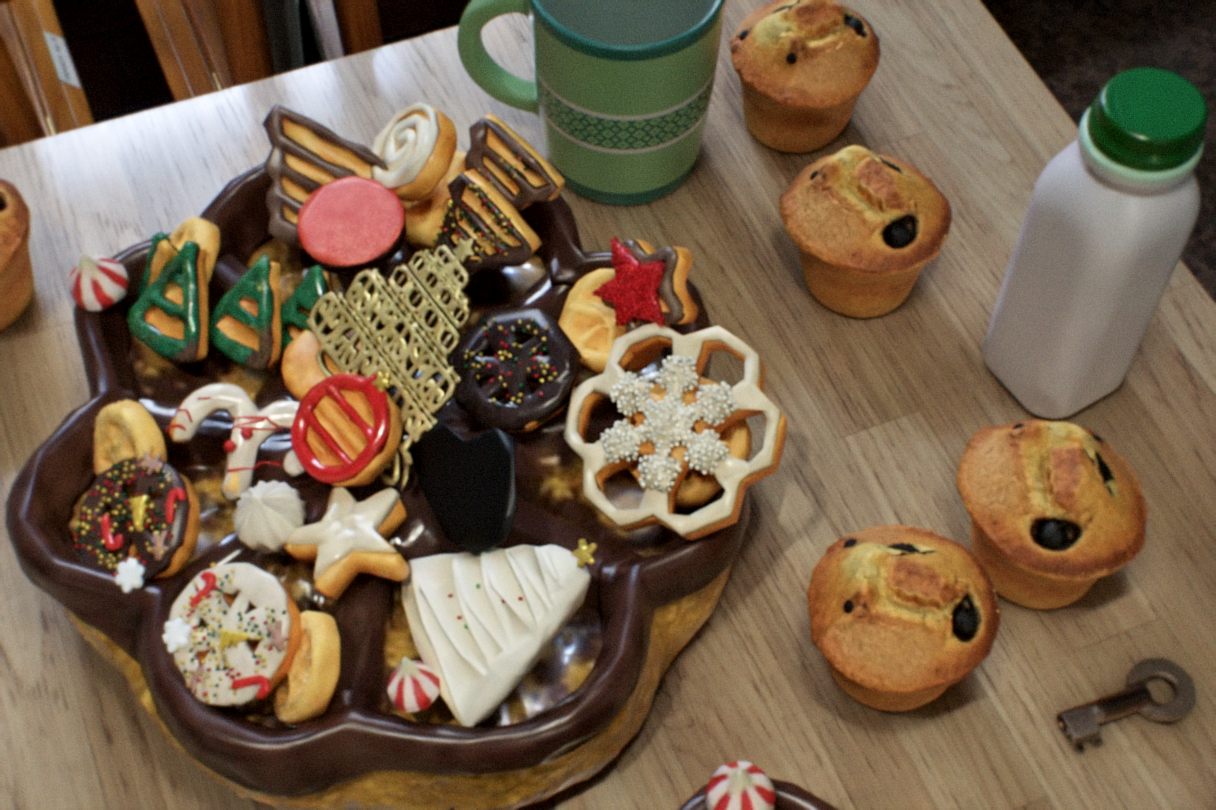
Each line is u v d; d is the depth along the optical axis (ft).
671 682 2.218
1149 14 7.261
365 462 2.029
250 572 1.980
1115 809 2.134
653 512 2.036
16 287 2.457
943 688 2.131
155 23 3.881
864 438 2.436
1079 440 2.151
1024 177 2.719
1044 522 2.133
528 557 1.956
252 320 2.206
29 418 2.432
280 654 1.934
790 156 2.737
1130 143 2.037
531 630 1.922
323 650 1.927
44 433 2.419
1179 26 7.222
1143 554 2.337
